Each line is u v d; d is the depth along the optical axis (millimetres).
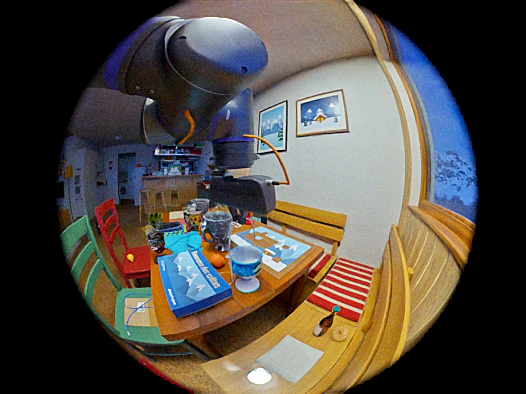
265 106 1525
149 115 116
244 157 256
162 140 166
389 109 535
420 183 369
